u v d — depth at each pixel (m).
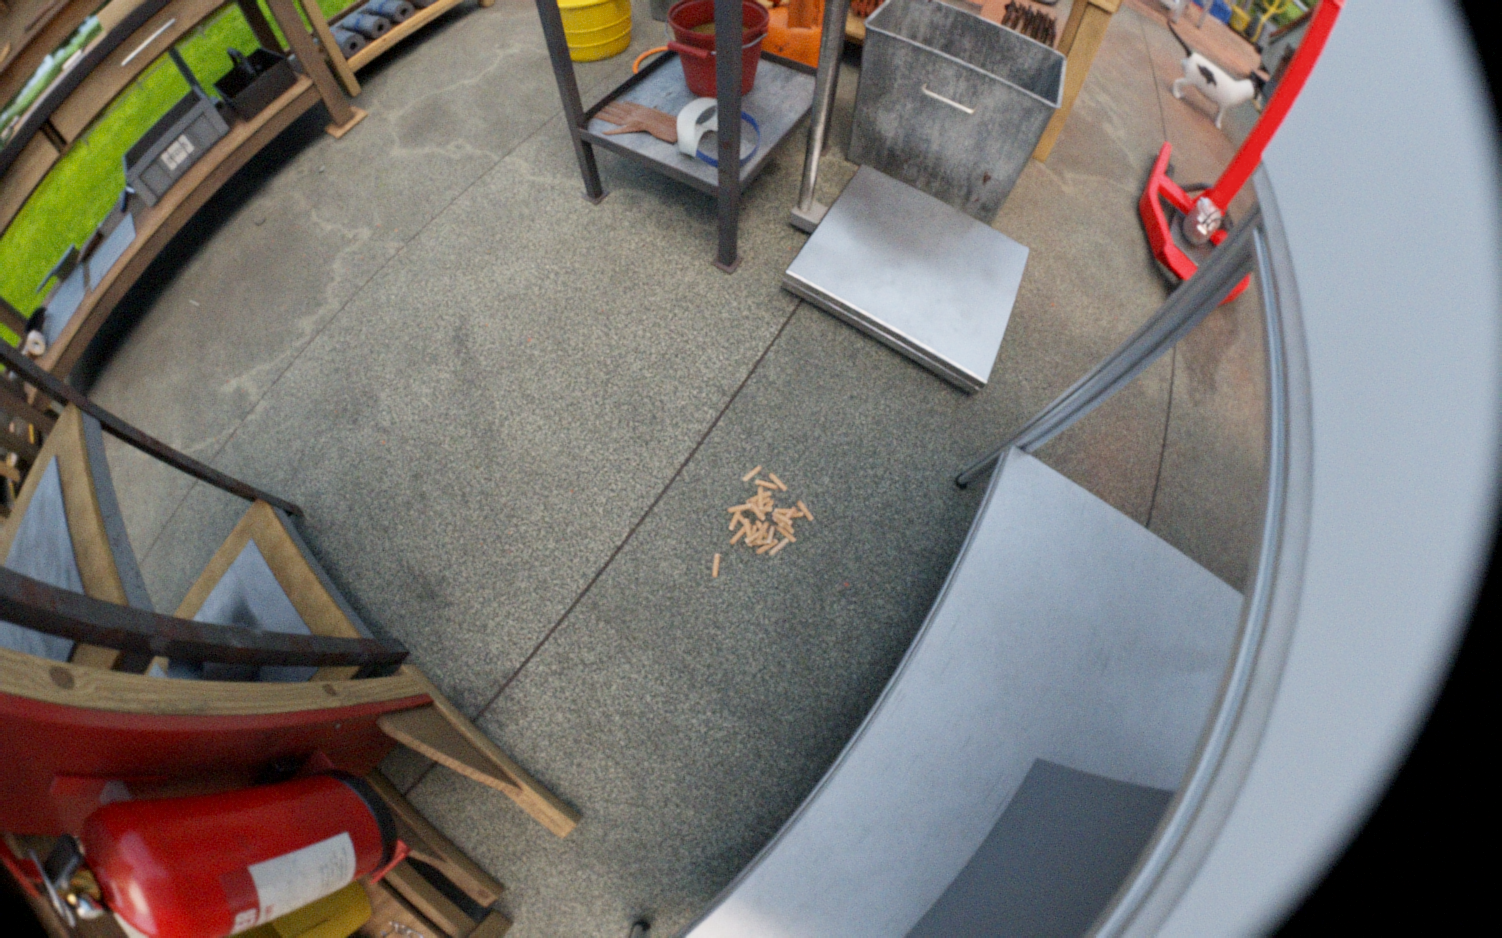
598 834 0.579
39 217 8.313
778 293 1.082
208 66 9.748
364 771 0.578
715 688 0.706
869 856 0.378
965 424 0.885
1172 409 0.810
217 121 1.294
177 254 1.449
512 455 0.952
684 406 0.973
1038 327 0.969
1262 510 0.136
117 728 0.167
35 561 0.287
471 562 0.849
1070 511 0.569
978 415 0.890
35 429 1.068
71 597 0.217
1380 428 0.058
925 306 0.936
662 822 0.587
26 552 0.292
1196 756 0.087
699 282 1.116
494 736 0.679
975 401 0.906
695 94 1.143
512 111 1.536
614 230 1.216
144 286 1.394
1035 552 0.552
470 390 1.032
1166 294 0.963
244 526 0.778
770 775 0.616
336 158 1.551
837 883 0.362
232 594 0.702
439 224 1.296
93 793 0.124
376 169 1.475
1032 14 1.133
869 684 0.676
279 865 0.204
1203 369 0.839
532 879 0.528
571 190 1.304
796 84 1.139
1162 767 0.314
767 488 0.874
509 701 0.713
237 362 1.142
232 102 1.274
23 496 0.341
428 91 1.687
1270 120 0.621
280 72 1.367
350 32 1.681
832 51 0.770
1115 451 0.799
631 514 0.876
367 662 0.652
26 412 0.858
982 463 0.731
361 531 0.888
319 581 0.729
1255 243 0.216
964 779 0.411
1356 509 0.060
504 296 1.148
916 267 0.985
